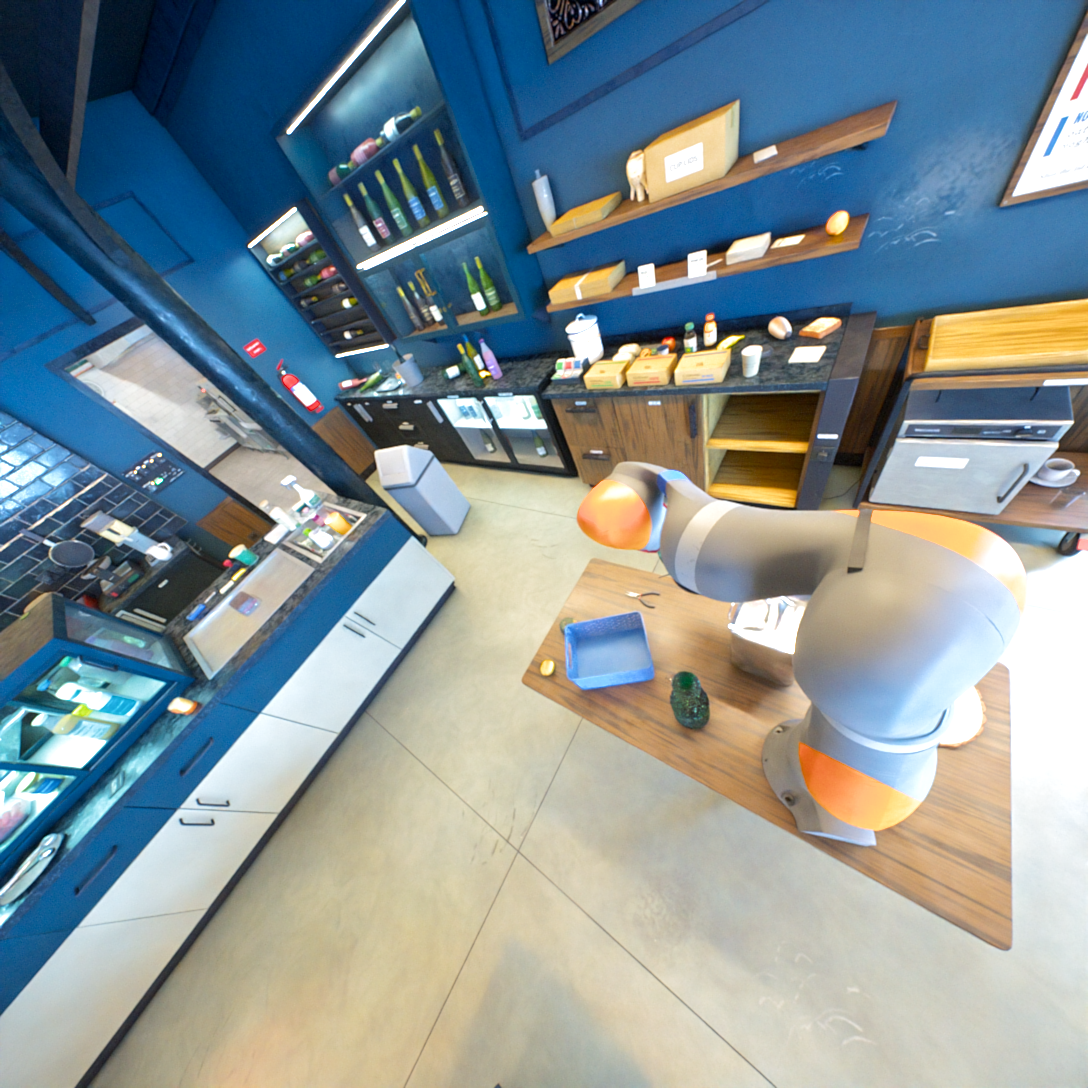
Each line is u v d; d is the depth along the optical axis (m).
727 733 0.986
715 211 1.603
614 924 1.377
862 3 1.082
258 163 2.579
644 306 2.065
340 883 1.812
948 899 0.699
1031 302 1.371
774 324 1.708
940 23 1.050
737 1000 1.171
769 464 2.280
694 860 1.404
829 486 2.173
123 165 2.630
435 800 1.891
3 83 1.074
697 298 1.903
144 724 1.650
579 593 1.439
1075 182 1.132
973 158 1.194
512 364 2.745
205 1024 1.656
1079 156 1.100
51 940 1.412
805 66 1.211
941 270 1.418
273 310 3.479
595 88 1.486
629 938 1.341
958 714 0.836
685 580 0.491
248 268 3.274
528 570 2.638
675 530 0.485
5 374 2.451
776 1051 1.090
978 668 0.281
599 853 1.520
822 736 0.521
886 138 1.244
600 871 1.484
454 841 1.743
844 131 1.171
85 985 1.528
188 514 3.334
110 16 1.966
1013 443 1.361
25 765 1.404
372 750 2.202
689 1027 1.173
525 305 2.153
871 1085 1.005
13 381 2.480
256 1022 1.592
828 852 0.791
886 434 1.529
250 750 1.830
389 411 3.668
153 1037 1.699
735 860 1.364
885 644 0.290
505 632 2.378
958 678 0.280
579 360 2.143
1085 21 0.949
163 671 1.660
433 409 3.195
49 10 1.203
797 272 1.629
